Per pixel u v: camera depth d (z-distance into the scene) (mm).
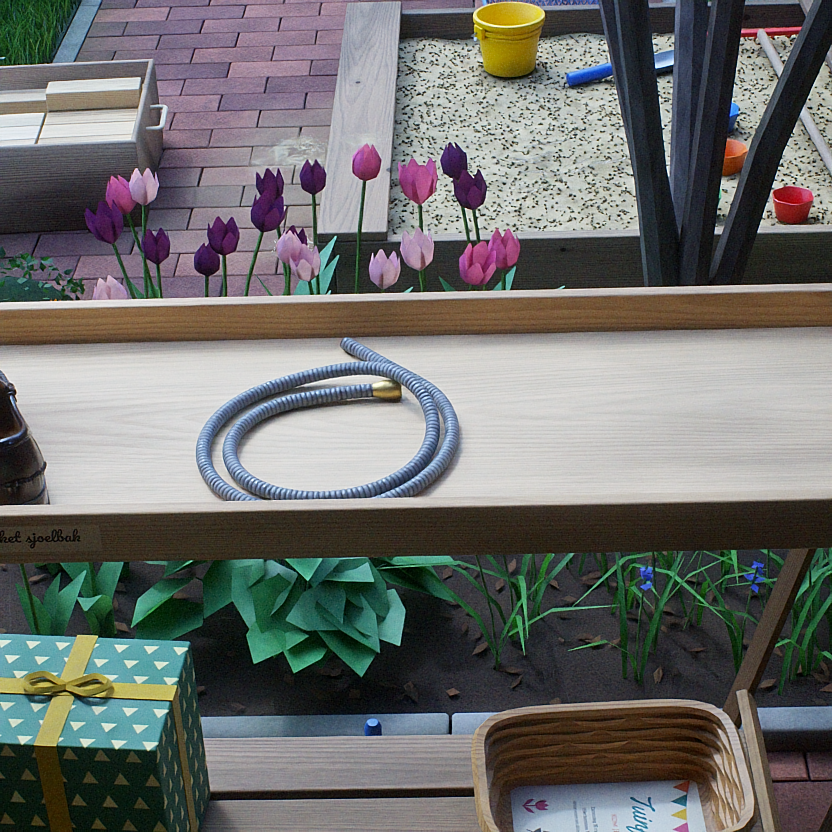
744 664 2291
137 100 4082
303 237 2995
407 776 1471
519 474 1803
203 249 2968
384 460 1831
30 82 4202
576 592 2780
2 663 1360
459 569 2674
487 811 1339
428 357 1997
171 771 1322
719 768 1415
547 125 3904
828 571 2652
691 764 1446
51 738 1288
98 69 4192
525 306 2016
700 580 2793
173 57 4735
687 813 1418
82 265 3777
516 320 2026
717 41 2491
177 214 3961
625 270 3367
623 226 3513
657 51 4232
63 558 1721
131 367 2001
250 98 4487
